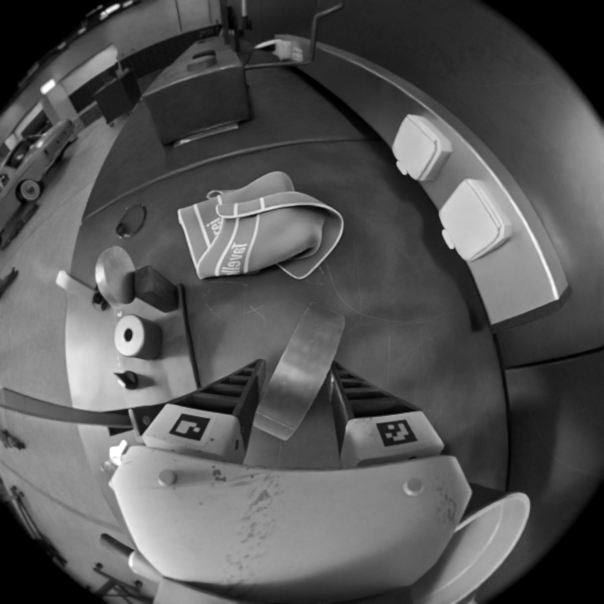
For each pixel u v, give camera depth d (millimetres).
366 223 288
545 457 107
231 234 262
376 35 174
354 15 158
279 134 347
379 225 288
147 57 2901
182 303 238
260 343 239
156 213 287
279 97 409
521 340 195
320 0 164
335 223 272
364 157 333
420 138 188
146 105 227
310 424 216
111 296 138
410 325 249
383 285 263
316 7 200
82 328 231
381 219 292
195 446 62
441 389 227
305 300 254
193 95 255
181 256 266
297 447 208
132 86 1826
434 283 267
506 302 173
